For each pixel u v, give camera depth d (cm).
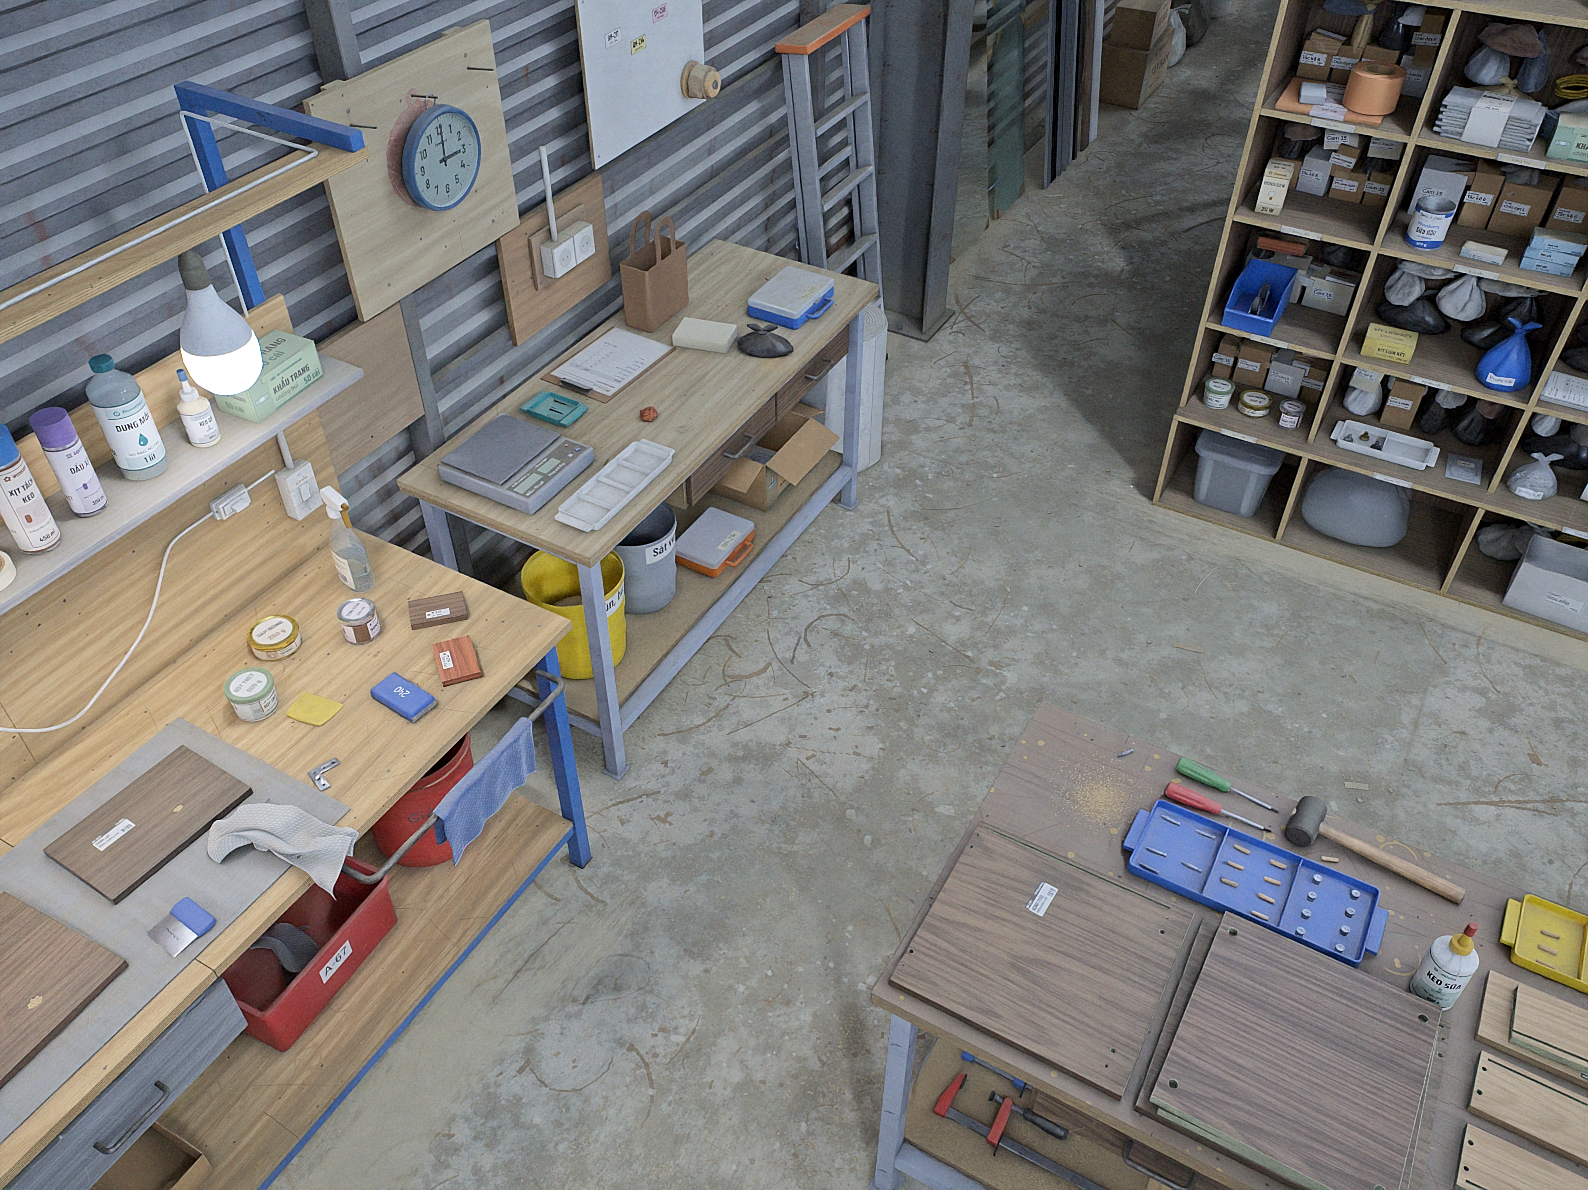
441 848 313.4
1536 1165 202.5
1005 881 240.3
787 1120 290.6
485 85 303.3
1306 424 426.1
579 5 326.7
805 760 368.1
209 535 272.9
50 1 225.2
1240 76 749.5
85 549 226.4
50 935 224.3
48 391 247.7
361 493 332.7
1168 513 452.0
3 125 222.9
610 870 340.1
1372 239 375.5
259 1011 269.7
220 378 214.8
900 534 443.0
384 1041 284.4
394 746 258.8
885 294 547.9
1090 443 482.8
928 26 469.4
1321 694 388.1
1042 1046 216.2
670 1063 300.4
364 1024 285.9
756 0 415.3
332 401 300.0
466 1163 283.5
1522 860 344.0
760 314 382.2
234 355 213.6
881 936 325.6
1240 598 419.5
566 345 387.4
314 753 257.4
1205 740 374.4
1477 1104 209.5
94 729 262.0
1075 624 410.2
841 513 451.4
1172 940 231.3
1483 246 366.5
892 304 549.1
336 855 236.7
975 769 365.9
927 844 346.6
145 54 241.4
